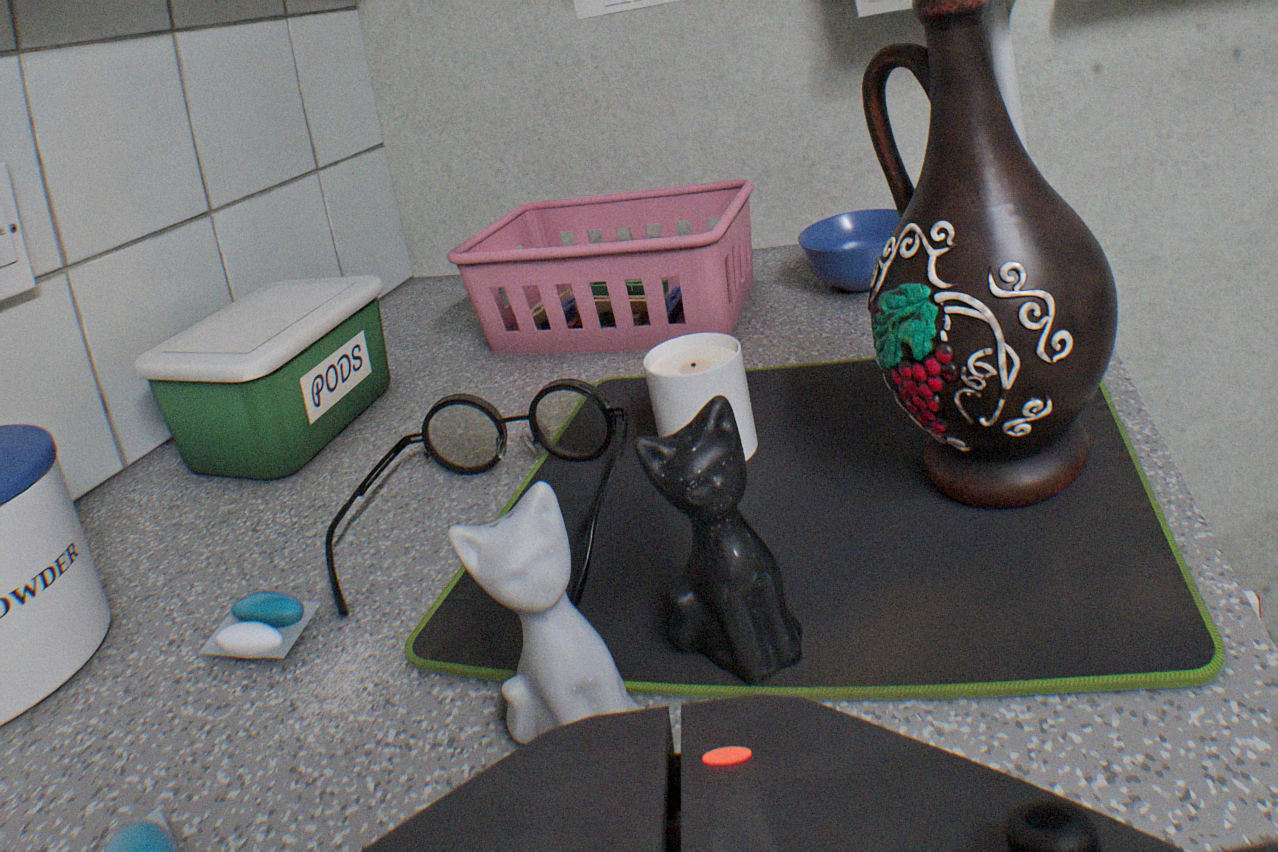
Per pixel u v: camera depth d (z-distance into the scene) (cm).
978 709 24.3
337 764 26.1
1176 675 23.1
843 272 64.3
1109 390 42.5
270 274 71.8
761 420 48.5
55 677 30.7
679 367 46.4
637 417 51.8
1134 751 21.3
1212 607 25.7
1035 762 21.8
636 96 85.0
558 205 79.8
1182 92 71.2
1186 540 29.4
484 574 24.5
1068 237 34.2
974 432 34.0
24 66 52.0
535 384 60.2
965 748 22.9
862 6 71.3
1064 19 73.8
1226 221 70.5
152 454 54.4
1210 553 28.2
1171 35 71.2
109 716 29.1
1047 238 33.9
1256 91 69.2
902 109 78.3
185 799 25.0
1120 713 22.6
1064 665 24.8
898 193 41.1
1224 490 71.2
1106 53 72.9
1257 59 69.0
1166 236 72.1
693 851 5.3
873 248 63.2
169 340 54.1
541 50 87.4
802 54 80.5
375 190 89.8
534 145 88.3
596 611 33.4
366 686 30.2
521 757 7.8
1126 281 73.3
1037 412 32.6
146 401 55.5
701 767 7.0
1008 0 75.1
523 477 47.0
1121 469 34.8
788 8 80.5
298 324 54.8
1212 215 70.8
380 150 92.2
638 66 84.8
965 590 30.0
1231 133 70.0
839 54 79.5
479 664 30.7
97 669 32.0
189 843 23.3
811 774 6.4
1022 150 36.3
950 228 35.1
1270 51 68.7
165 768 26.4
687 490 27.4
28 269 48.1
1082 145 74.0
